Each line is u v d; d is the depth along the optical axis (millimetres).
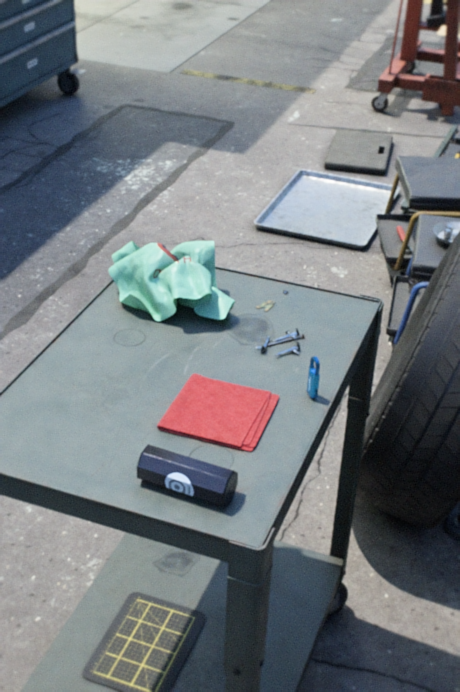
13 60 4597
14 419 1494
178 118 4973
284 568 2164
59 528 2486
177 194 4202
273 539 1313
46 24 4804
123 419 1502
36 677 1902
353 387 1949
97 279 3563
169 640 1982
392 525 2533
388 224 3756
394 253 3556
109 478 1387
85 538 2459
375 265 3719
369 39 6278
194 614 2041
